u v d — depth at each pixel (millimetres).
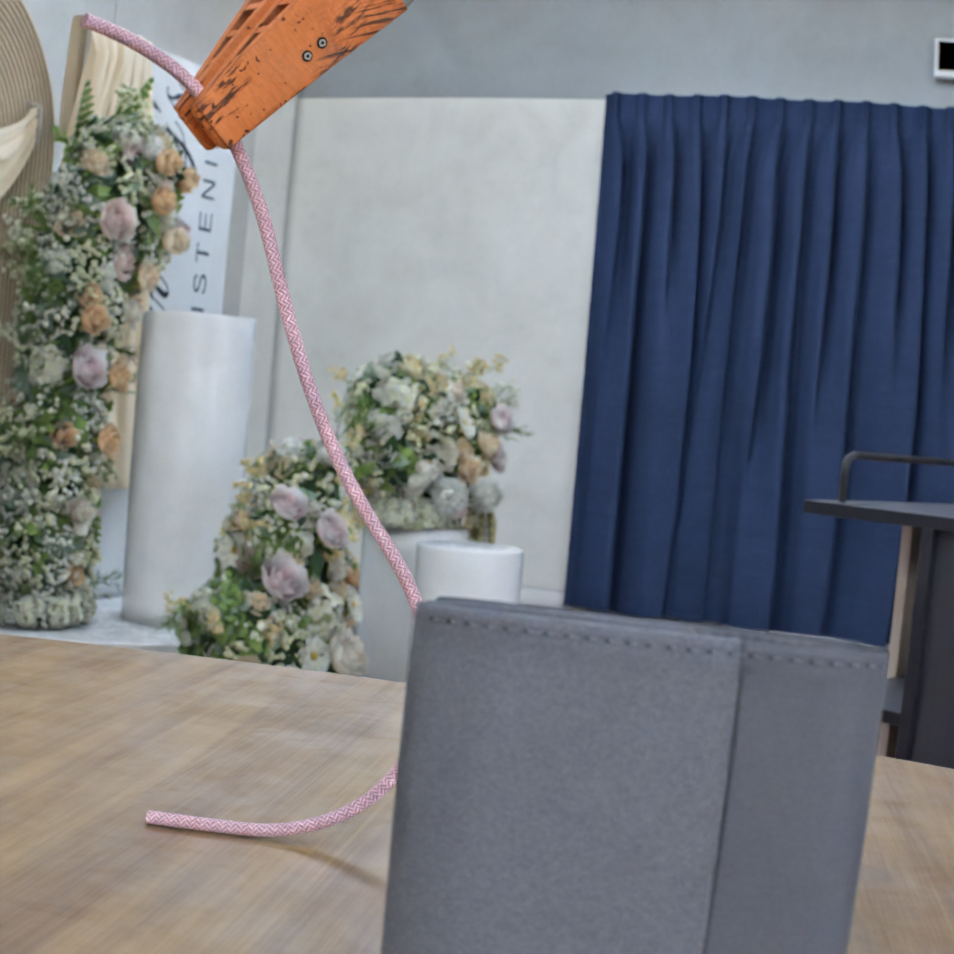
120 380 4001
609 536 6519
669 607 6524
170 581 4115
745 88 6368
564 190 6680
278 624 3521
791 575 6267
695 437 6452
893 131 6007
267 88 454
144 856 445
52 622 3893
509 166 6771
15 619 4007
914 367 6022
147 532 4126
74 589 3972
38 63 4124
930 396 6019
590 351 6584
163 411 4097
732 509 6378
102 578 4576
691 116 6347
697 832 274
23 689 665
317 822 477
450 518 4245
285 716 671
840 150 6147
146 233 4115
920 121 5964
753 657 272
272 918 403
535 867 279
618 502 6609
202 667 769
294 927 398
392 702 728
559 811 278
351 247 7064
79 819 475
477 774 280
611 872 276
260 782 550
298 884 436
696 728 273
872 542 6099
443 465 4170
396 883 287
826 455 6170
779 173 6274
